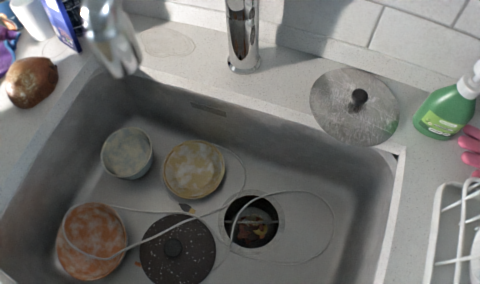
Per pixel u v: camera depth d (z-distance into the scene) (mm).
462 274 306
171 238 520
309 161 551
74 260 495
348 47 442
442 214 346
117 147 609
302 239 535
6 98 468
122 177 539
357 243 472
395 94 446
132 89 570
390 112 423
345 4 385
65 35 483
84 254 506
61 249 483
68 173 533
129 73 182
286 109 441
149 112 633
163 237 522
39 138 441
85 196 578
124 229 495
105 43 155
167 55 496
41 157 455
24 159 419
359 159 478
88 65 507
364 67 463
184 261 499
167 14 526
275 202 572
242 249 531
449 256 319
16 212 422
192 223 543
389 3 354
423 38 375
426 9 336
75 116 513
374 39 415
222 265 516
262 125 505
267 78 465
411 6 343
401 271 320
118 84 565
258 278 503
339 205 563
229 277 505
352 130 410
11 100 427
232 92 456
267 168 602
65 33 476
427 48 385
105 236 532
